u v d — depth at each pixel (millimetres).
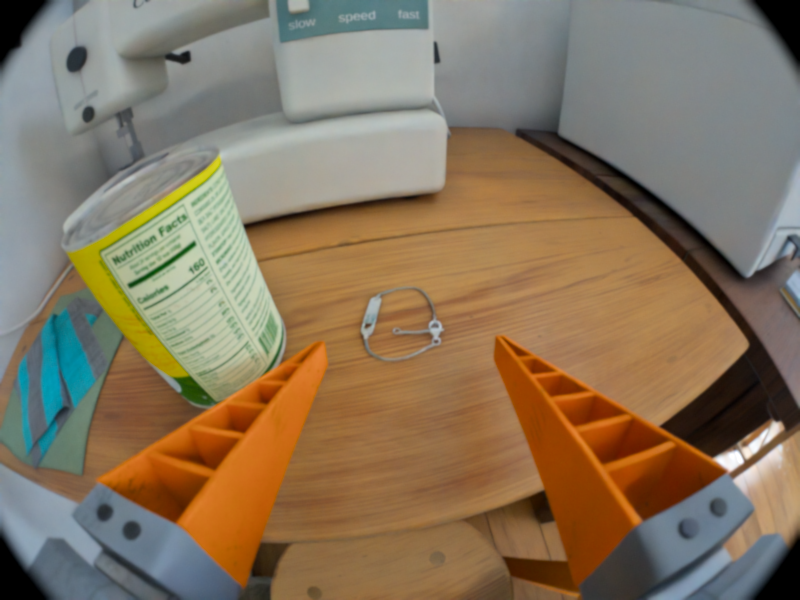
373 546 278
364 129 199
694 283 176
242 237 112
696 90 155
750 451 510
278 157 198
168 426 115
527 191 276
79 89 106
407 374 139
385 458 111
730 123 131
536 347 146
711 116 152
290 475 105
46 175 192
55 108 167
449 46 370
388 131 203
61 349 132
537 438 75
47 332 130
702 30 98
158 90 194
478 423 120
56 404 98
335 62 175
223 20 149
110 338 154
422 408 127
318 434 119
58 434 92
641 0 147
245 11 145
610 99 295
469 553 265
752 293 163
